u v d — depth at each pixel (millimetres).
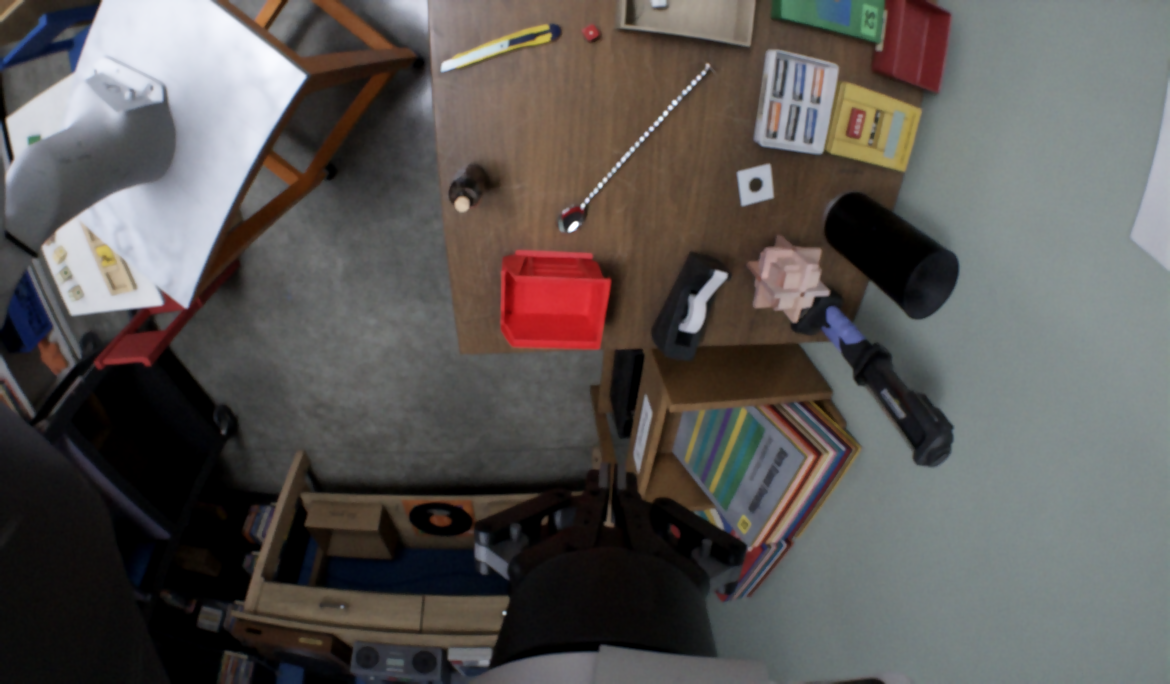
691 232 604
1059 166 281
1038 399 344
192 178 483
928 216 522
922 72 448
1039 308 342
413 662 1252
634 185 558
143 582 1503
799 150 513
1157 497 154
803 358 873
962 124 421
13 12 262
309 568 1961
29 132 506
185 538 1941
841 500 750
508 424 1885
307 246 1331
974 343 454
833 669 680
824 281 667
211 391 1657
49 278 1193
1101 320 251
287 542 1870
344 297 1459
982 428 435
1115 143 193
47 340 1272
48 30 388
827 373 815
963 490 458
